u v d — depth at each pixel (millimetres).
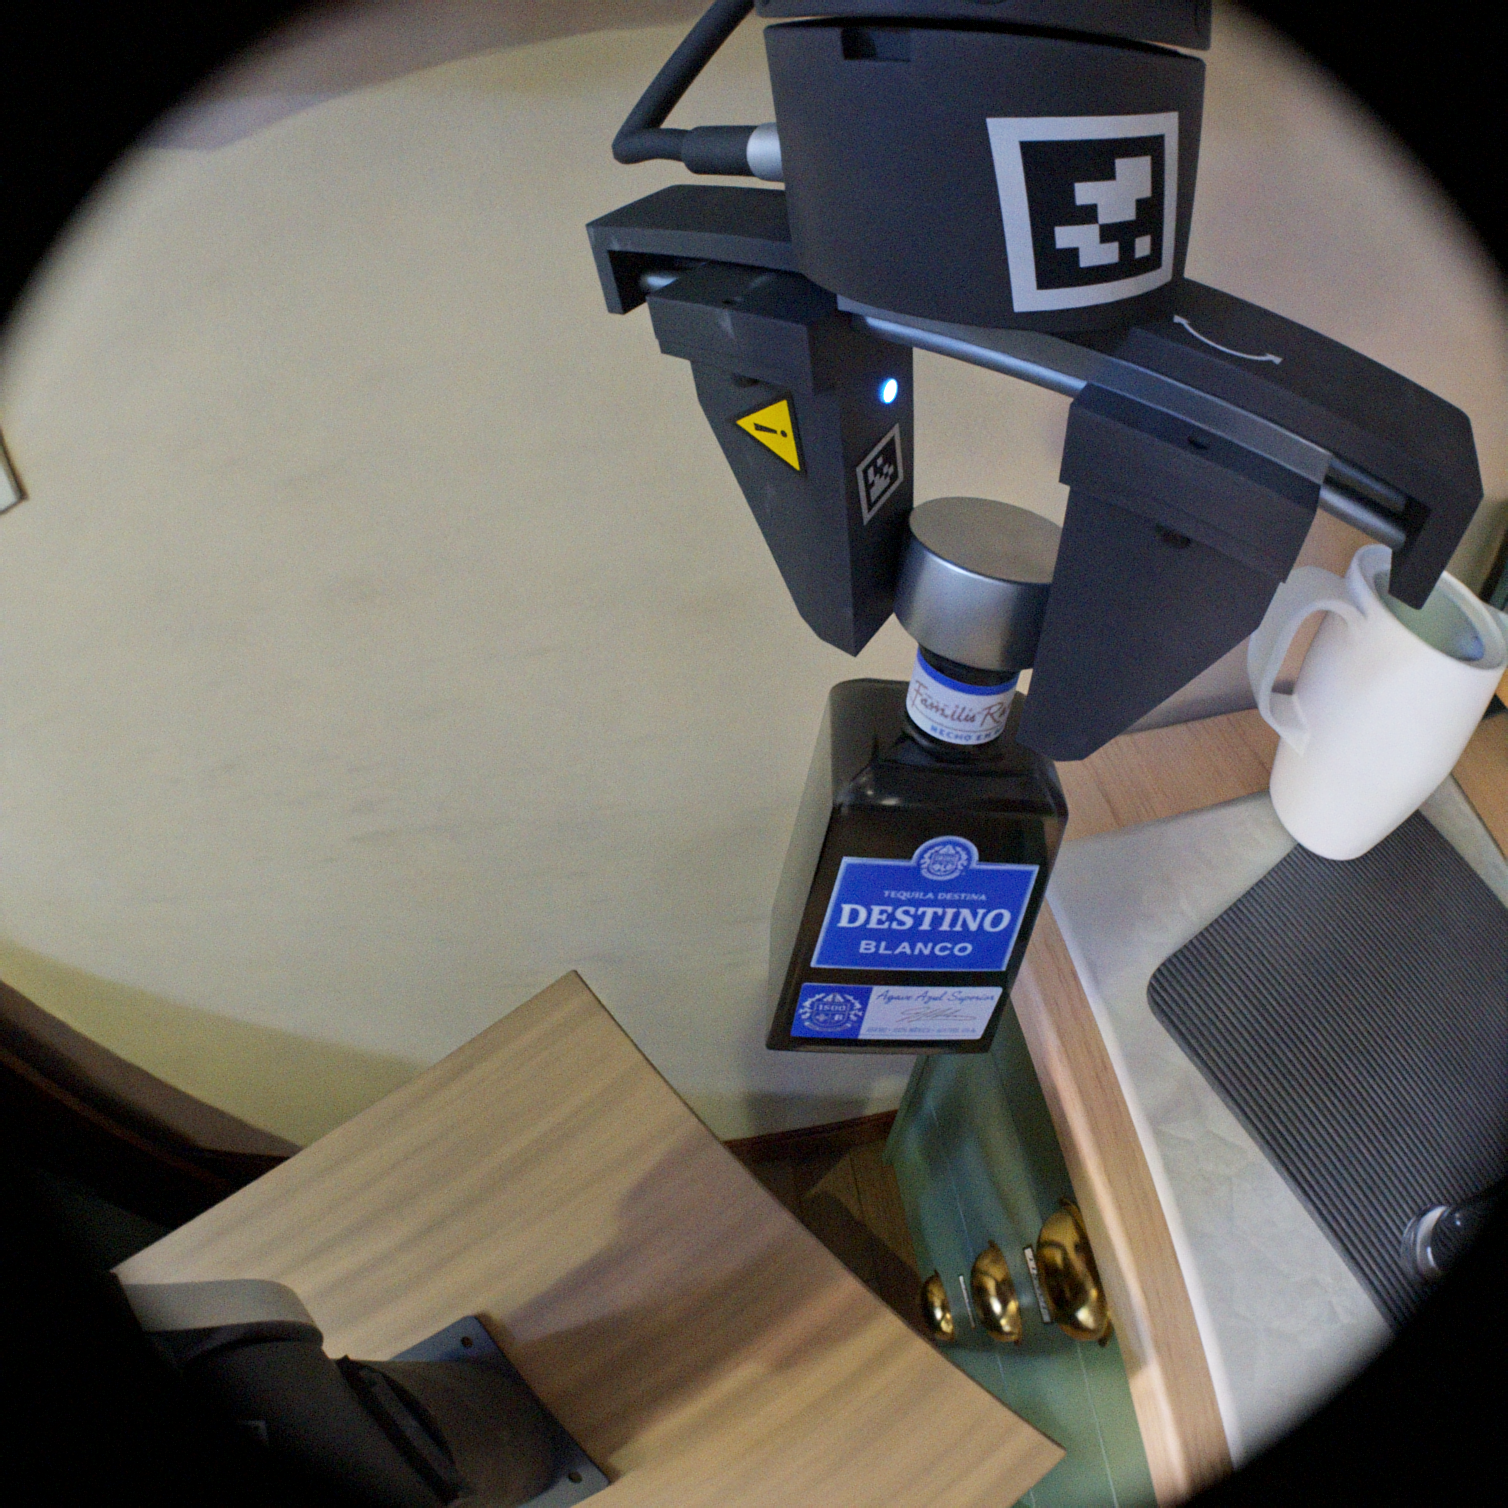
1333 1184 230
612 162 209
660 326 121
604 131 200
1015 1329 442
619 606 347
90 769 341
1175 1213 244
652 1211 259
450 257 221
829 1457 183
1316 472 73
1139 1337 211
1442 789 379
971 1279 491
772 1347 218
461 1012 598
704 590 349
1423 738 259
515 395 267
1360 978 299
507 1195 262
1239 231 243
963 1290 615
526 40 168
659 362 269
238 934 479
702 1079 779
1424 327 273
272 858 425
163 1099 737
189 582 283
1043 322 75
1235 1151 257
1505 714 422
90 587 266
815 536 151
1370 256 245
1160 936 340
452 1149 275
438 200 205
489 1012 604
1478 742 405
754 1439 190
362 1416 111
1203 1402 179
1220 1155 258
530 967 557
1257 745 421
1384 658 262
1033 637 149
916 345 107
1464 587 272
